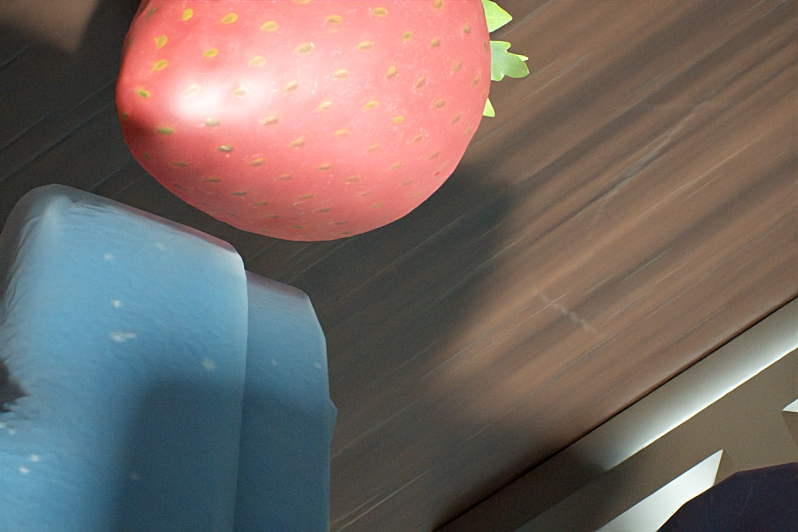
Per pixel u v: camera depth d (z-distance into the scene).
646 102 0.143
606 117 0.143
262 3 0.099
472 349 0.153
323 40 0.099
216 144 0.098
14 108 0.121
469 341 0.153
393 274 0.144
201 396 0.052
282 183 0.102
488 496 0.167
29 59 0.119
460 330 0.151
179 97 0.097
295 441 0.053
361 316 0.146
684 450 0.168
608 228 0.151
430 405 0.156
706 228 0.155
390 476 0.160
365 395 0.152
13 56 0.118
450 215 0.143
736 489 0.078
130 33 0.101
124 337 0.053
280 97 0.099
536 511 0.165
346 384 0.150
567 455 0.166
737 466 0.173
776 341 0.165
